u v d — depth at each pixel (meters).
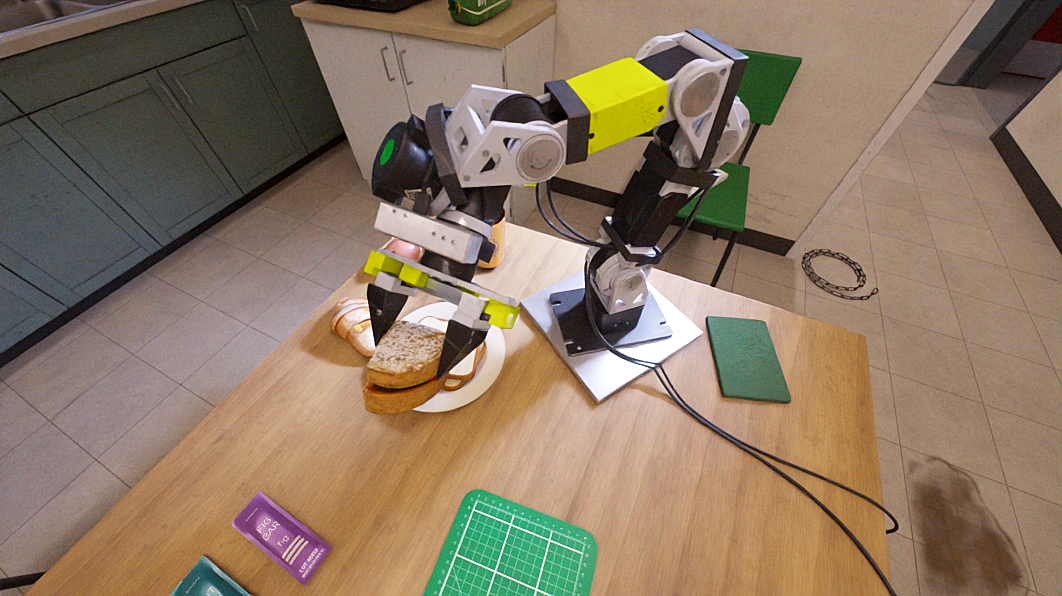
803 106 1.351
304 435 0.519
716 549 0.434
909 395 1.346
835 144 1.390
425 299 0.673
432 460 0.498
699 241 1.869
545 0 1.469
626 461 0.497
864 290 1.664
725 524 0.450
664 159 0.400
